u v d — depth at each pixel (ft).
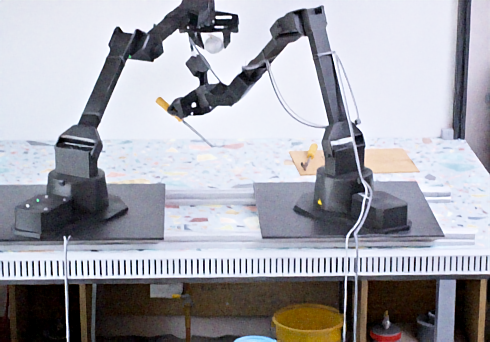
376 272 9.971
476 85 14.363
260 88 12.593
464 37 12.465
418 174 11.712
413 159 12.121
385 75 12.609
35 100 12.536
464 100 12.602
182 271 9.907
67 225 10.011
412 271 9.981
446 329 13.121
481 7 14.140
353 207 10.170
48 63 12.448
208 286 14.867
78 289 14.818
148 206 10.513
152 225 10.111
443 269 9.997
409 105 12.695
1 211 10.389
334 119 10.345
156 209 10.448
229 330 15.076
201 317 15.031
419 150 12.382
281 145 12.511
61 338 14.301
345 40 12.504
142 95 12.565
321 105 12.661
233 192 10.909
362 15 12.448
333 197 10.304
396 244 10.066
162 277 9.910
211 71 11.417
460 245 10.092
